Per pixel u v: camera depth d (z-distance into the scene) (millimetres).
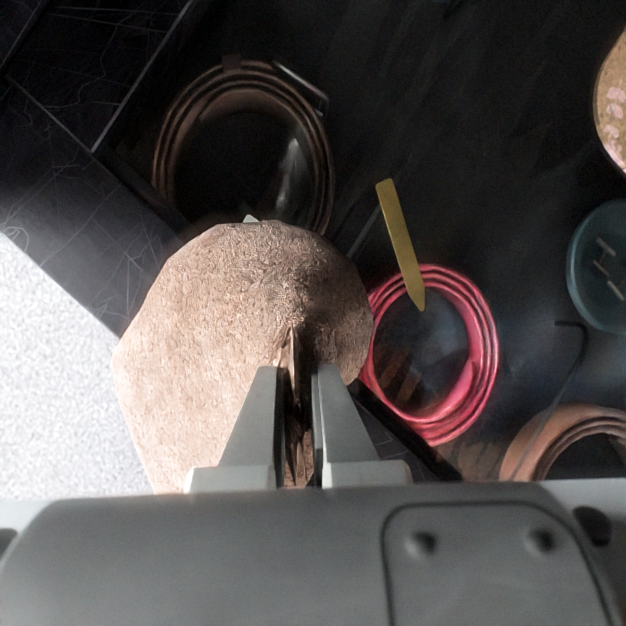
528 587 51
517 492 62
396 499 61
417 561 53
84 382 1171
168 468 209
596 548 75
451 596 50
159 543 55
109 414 1177
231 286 171
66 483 1169
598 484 86
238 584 51
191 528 57
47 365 1163
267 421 124
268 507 60
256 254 177
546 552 54
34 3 222
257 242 181
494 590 51
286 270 169
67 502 63
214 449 188
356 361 166
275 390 136
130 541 55
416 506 59
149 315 200
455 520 57
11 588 51
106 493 1177
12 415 1157
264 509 60
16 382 1157
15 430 1157
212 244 184
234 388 170
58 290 1164
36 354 1161
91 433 1173
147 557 53
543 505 59
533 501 60
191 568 52
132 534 56
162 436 206
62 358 1166
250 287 167
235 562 53
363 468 103
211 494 65
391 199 243
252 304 163
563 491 85
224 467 104
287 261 173
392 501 61
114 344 1177
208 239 186
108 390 1176
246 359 160
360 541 55
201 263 182
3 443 1155
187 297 183
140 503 62
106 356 1175
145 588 51
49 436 1164
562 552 54
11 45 223
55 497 1166
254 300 163
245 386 164
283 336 147
